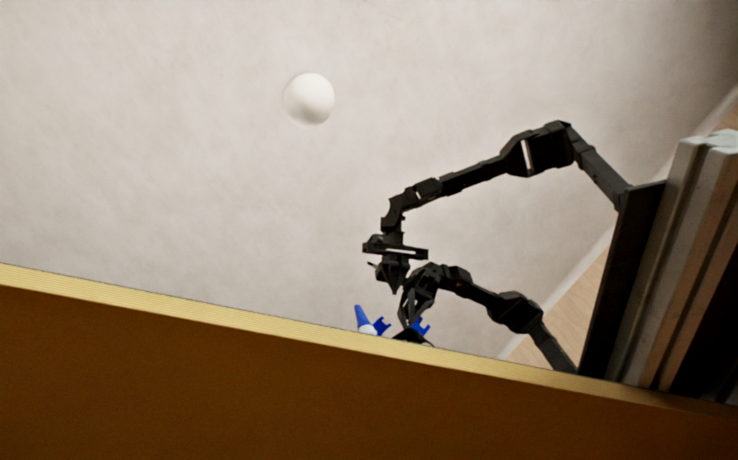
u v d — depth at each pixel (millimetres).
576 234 2552
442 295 2804
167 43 1922
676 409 418
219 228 2479
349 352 360
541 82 2050
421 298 830
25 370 365
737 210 321
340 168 2281
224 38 1915
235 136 2171
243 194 2358
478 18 1889
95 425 412
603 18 1899
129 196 2351
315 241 2544
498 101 2097
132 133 2152
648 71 2031
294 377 377
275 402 397
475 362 392
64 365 363
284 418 411
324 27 1898
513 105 2109
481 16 1885
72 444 429
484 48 1959
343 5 1851
